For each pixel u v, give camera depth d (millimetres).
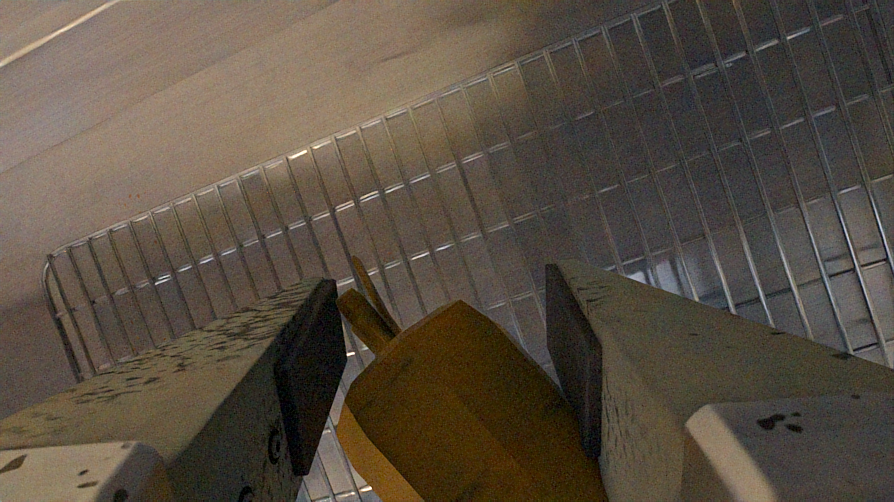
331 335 95
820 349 58
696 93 231
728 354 58
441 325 84
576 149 241
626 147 255
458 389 78
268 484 67
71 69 233
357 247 280
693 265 256
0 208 310
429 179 270
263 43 276
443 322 84
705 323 67
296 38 273
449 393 77
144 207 296
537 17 255
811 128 226
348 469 274
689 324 67
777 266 250
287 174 282
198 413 54
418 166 271
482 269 271
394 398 79
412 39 265
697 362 57
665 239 256
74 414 56
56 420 55
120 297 304
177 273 282
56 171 302
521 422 77
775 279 251
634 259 244
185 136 288
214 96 283
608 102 239
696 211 237
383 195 257
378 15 266
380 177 274
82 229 303
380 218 276
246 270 271
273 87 278
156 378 63
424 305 260
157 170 293
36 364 317
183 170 290
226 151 285
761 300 236
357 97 272
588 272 91
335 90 273
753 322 66
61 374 315
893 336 246
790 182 245
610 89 253
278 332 75
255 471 63
